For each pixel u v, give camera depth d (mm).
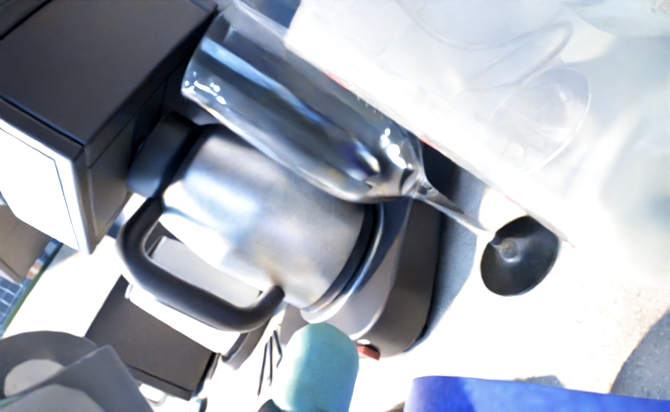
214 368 578
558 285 192
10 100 172
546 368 173
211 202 268
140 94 221
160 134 272
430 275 274
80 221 254
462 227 292
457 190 325
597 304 167
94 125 190
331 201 301
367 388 288
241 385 544
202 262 595
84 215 247
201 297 258
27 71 180
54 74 188
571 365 163
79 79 194
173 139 276
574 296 180
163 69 235
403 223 283
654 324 139
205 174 268
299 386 84
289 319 385
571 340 170
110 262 1189
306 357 89
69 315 1070
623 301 156
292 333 358
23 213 289
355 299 285
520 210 247
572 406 55
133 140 265
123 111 209
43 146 174
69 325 1060
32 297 1033
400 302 252
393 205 313
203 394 706
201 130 287
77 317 1080
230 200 269
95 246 330
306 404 82
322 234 289
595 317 165
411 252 273
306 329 96
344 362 90
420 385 90
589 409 53
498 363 199
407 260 268
